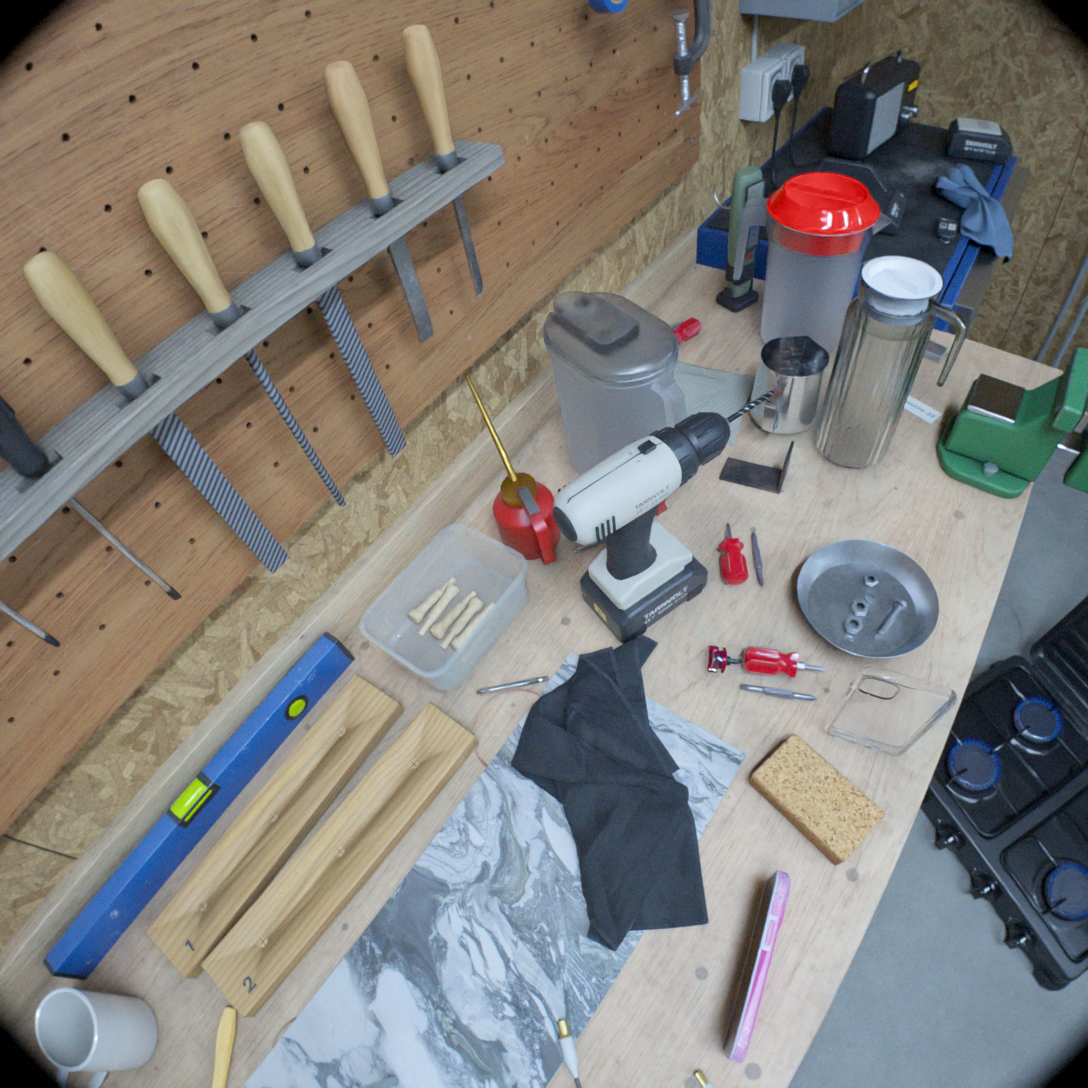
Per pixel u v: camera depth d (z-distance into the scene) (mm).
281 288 452
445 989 541
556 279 801
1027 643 1541
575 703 653
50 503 367
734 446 872
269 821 633
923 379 900
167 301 428
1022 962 1144
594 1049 501
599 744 638
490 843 613
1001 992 1120
